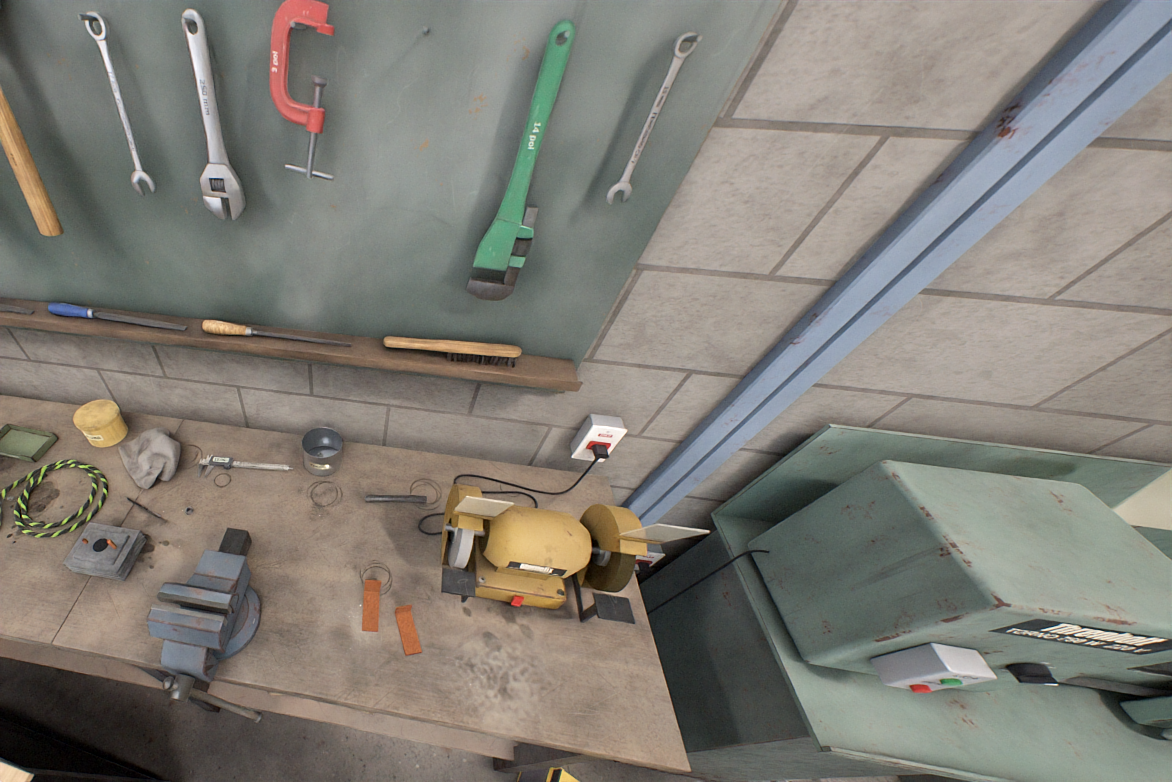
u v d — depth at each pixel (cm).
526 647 81.2
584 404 96.3
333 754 141.4
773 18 49.2
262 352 86.8
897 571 71.8
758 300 73.0
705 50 50.7
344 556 93.0
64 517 98.6
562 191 64.0
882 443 85.0
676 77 52.8
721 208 63.9
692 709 110.9
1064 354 71.3
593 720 73.5
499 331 83.7
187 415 123.7
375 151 64.2
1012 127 50.8
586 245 69.2
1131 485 82.7
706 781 137.8
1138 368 71.1
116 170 72.7
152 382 115.3
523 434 106.7
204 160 69.1
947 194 56.3
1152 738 79.3
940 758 76.9
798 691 83.7
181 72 60.8
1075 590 60.6
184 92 62.6
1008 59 48.6
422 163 64.3
